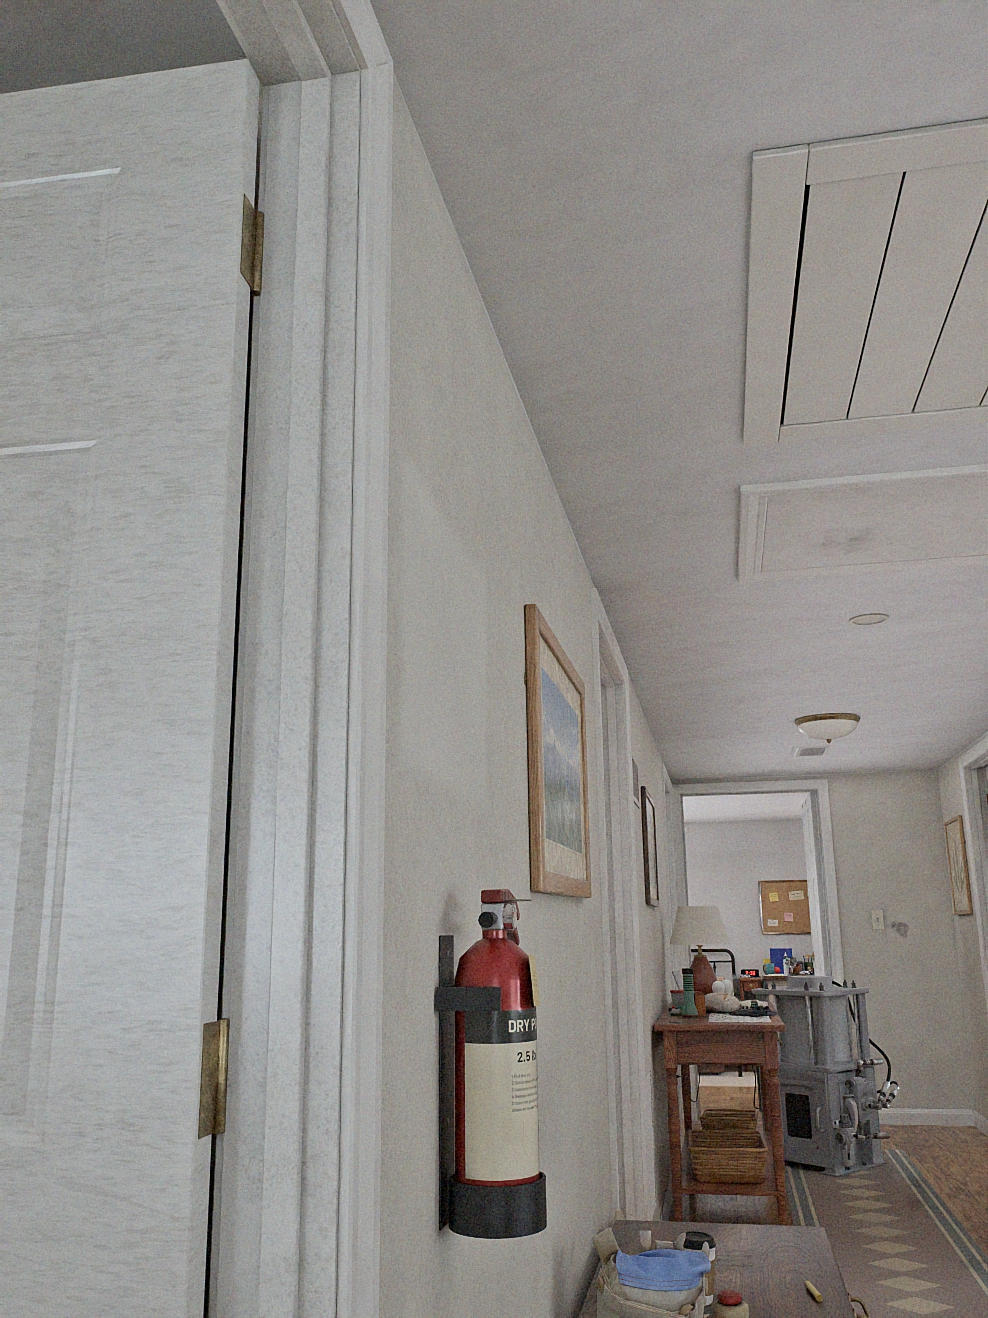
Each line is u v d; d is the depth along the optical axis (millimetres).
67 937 925
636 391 2031
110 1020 902
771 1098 4190
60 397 1053
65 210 1107
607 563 2984
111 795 949
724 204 1509
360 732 975
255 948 940
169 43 1224
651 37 1225
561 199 1494
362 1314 887
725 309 1766
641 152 1406
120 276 1074
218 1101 909
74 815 950
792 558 2949
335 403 1048
